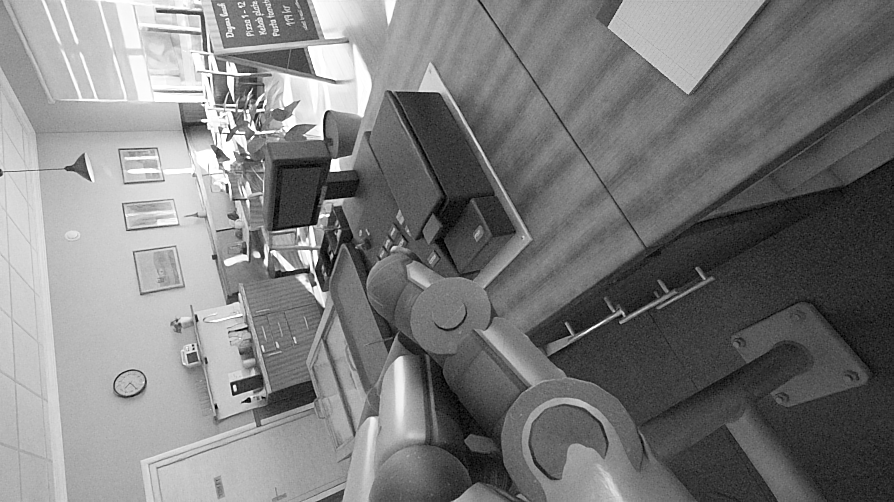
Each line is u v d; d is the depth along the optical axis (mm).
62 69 5041
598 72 501
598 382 1778
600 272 553
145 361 4775
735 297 1266
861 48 315
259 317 4945
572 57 527
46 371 4366
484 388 81
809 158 752
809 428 1169
